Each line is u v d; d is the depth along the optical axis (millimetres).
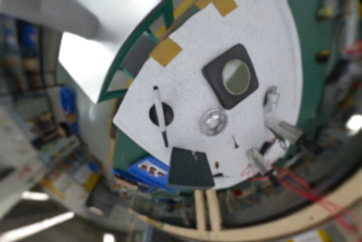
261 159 144
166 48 93
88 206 1707
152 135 184
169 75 118
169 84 126
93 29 79
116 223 1965
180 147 199
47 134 1081
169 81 123
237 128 160
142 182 406
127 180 435
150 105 147
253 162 152
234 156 213
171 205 1150
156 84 126
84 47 108
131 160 313
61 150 854
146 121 165
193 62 104
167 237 518
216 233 179
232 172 274
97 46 117
